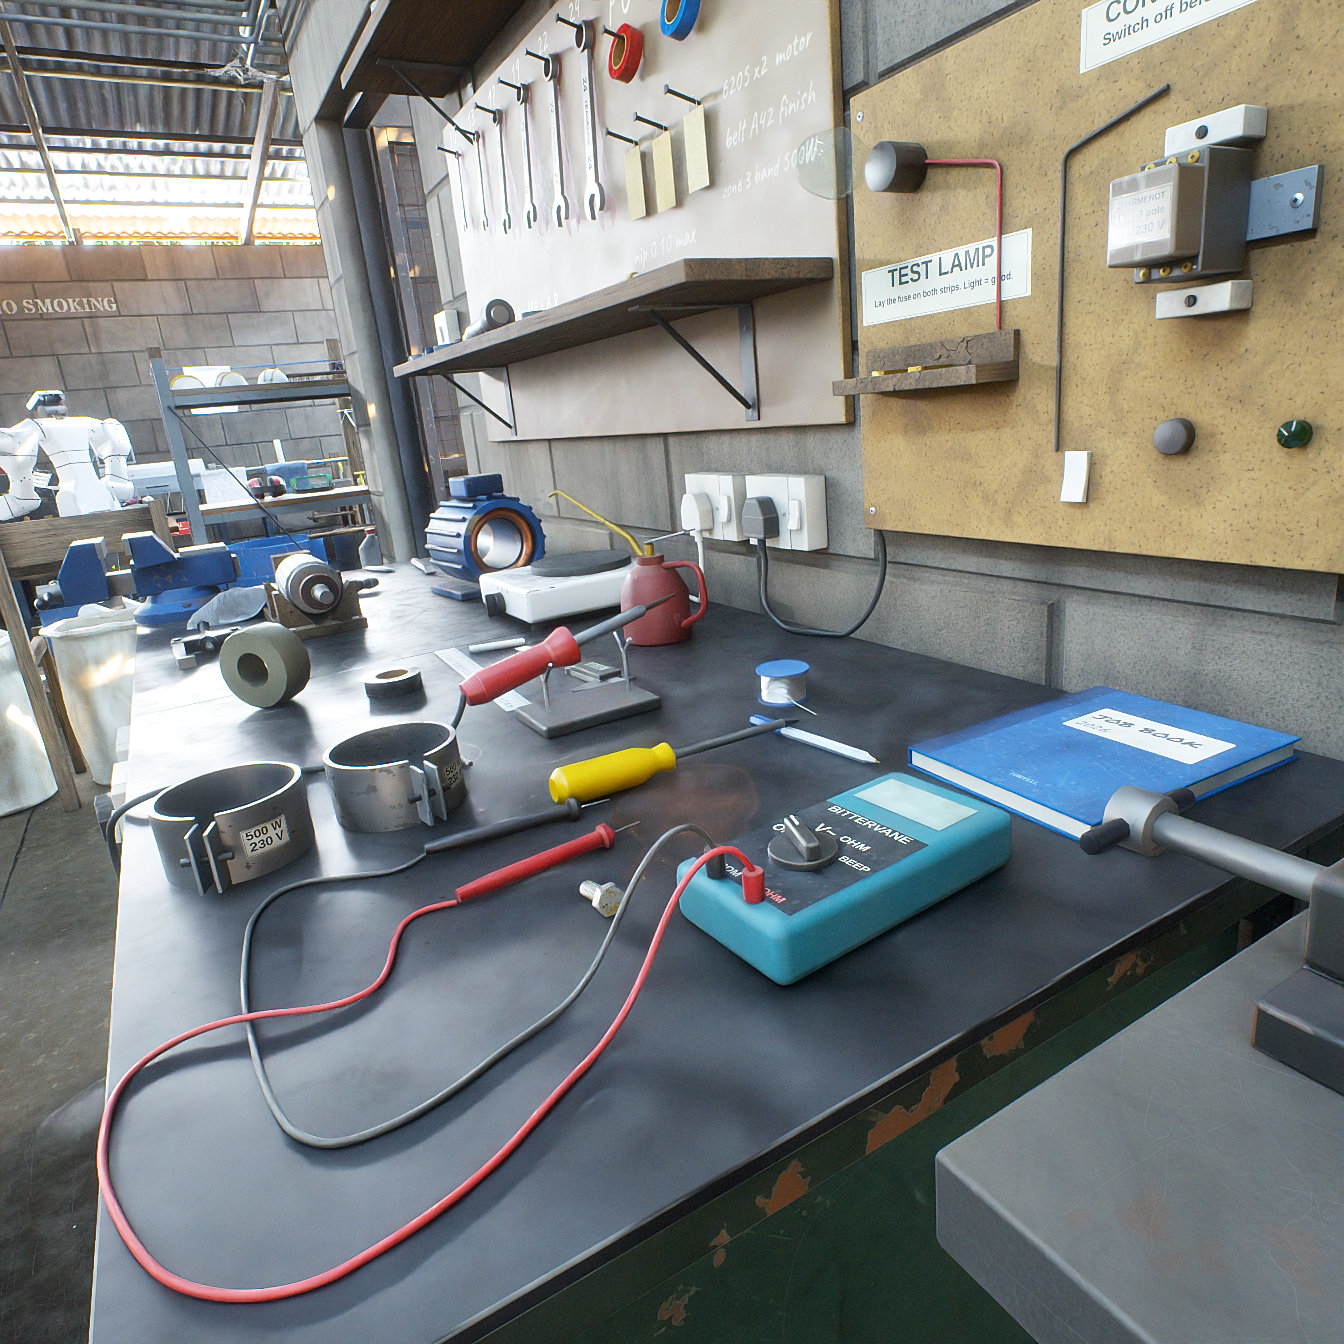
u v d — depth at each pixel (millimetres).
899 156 761
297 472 5318
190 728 927
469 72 1641
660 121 1117
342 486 6658
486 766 744
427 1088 386
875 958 444
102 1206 341
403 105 2955
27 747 3061
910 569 957
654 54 1113
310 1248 315
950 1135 520
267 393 3091
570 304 1061
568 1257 302
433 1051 409
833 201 904
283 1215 329
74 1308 1244
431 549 1525
